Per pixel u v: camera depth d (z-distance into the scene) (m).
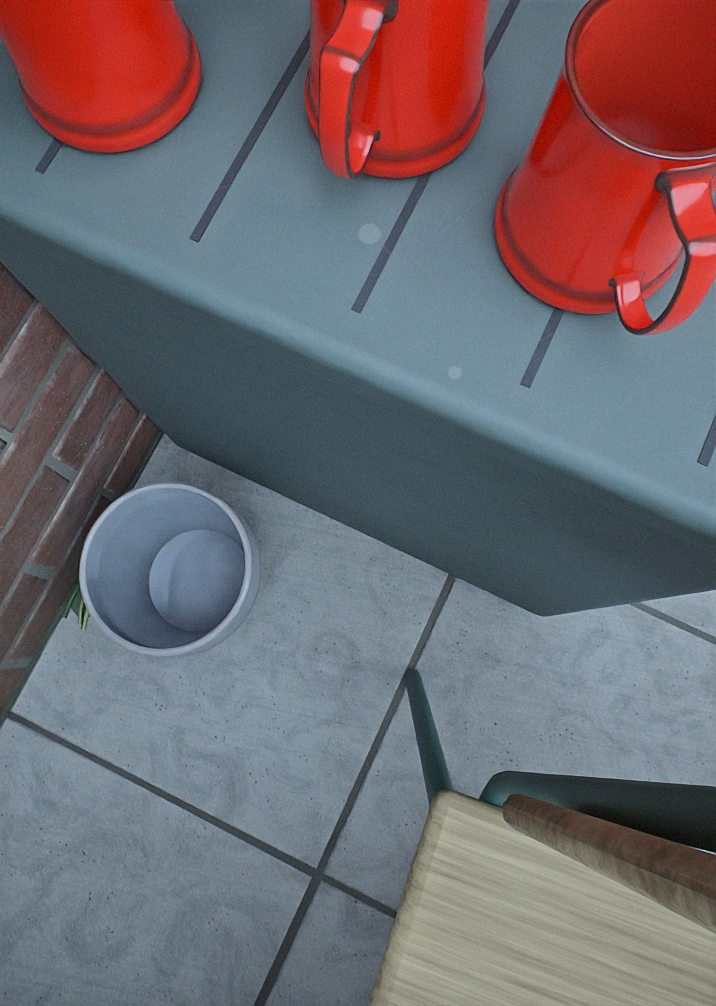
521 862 0.452
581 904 0.447
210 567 0.932
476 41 0.319
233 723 0.902
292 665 0.916
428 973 0.439
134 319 0.477
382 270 0.365
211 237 0.369
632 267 0.323
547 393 0.351
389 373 0.355
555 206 0.307
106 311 0.490
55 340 0.659
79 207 0.373
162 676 0.914
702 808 0.204
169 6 0.345
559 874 0.450
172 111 0.371
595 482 0.350
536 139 0.307
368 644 0.921
